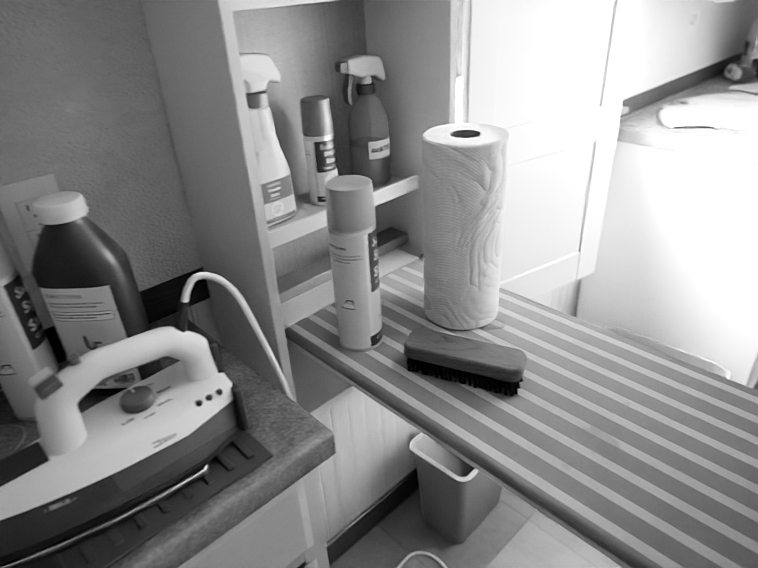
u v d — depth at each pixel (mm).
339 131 1004
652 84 1888
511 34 893
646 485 580
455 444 647
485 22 851
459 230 753
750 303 1607
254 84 780
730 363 1717
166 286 873
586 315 2033
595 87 1047
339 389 961
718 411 666
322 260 1010
